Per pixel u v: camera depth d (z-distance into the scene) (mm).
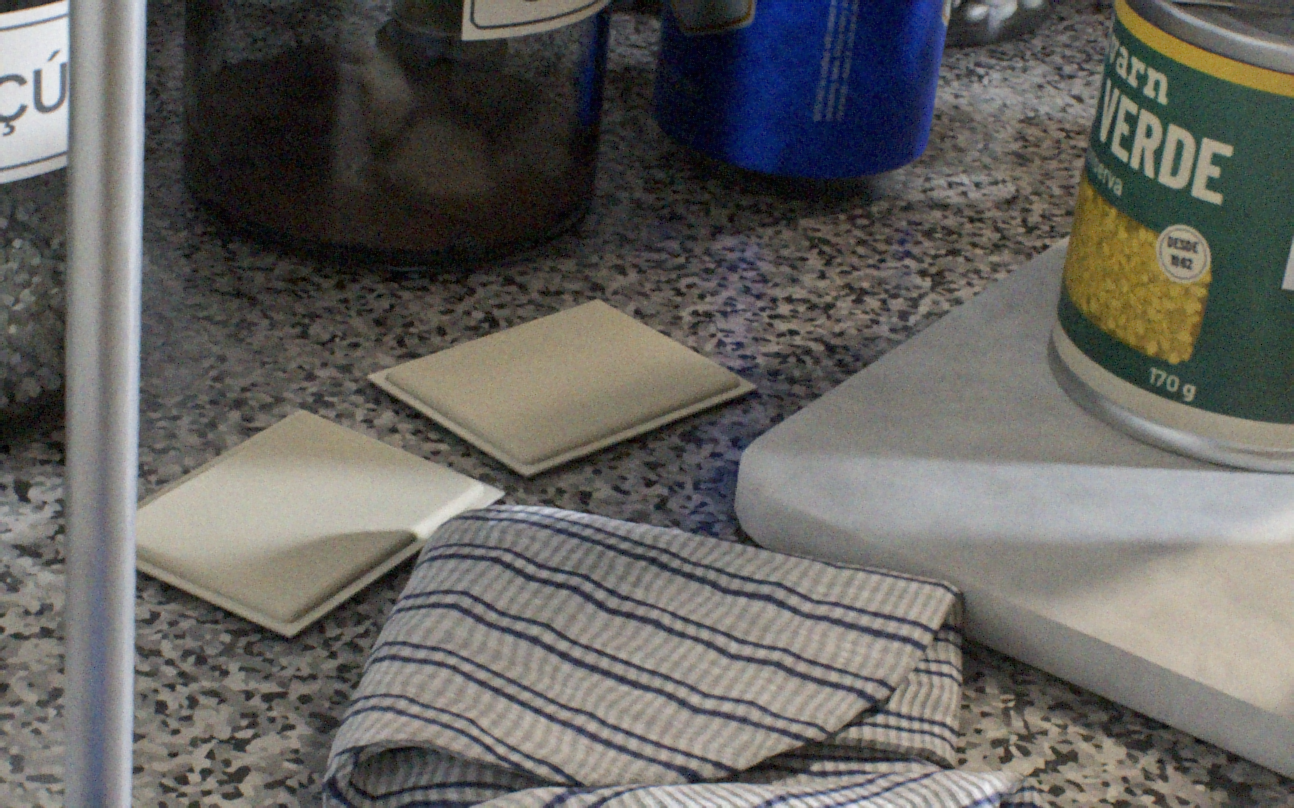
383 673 420
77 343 227
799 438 503
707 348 557
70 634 241
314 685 436
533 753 409
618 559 454
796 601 450
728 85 614
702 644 439
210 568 456
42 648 437
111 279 224
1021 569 469
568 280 579
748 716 425
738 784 396
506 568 447
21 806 401
